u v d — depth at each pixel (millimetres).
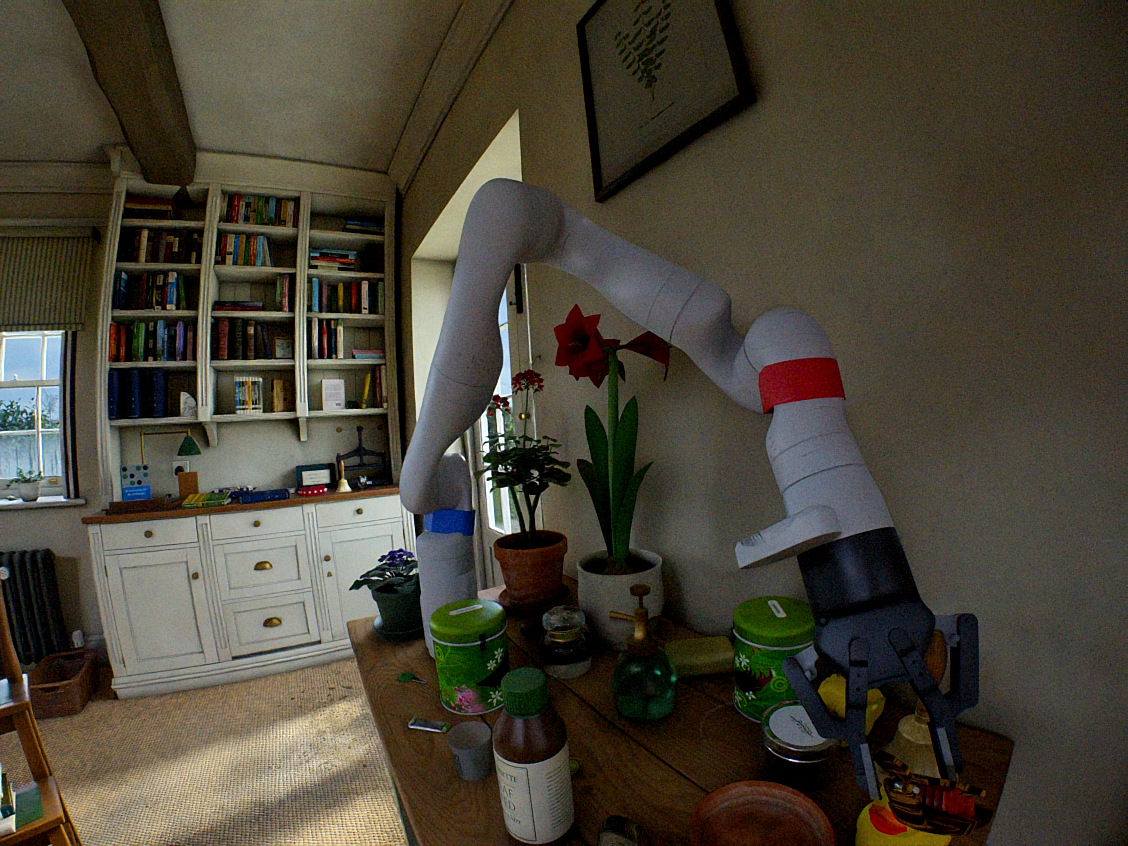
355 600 1990
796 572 539
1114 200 236
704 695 490
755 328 345
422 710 492
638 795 341
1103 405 261
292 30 1241
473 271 456
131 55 958
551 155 1021
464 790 356
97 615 1571
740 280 603
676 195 694
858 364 467
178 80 1299
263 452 2148
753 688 429
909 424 419
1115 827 193
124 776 921
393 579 690
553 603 807
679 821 304
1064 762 250
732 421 628
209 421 1861
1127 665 224
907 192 399
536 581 784
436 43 1447
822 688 379
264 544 1780
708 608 668
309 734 1320
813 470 286
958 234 360
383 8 1238
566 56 945
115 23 825
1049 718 272
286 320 2145
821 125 472
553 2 983
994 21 284
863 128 428
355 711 1490
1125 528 242
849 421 479
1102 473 261
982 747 292
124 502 1453
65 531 1535
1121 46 199
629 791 347
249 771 1083
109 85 1038
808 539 234
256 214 2002
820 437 293
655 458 769
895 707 390
